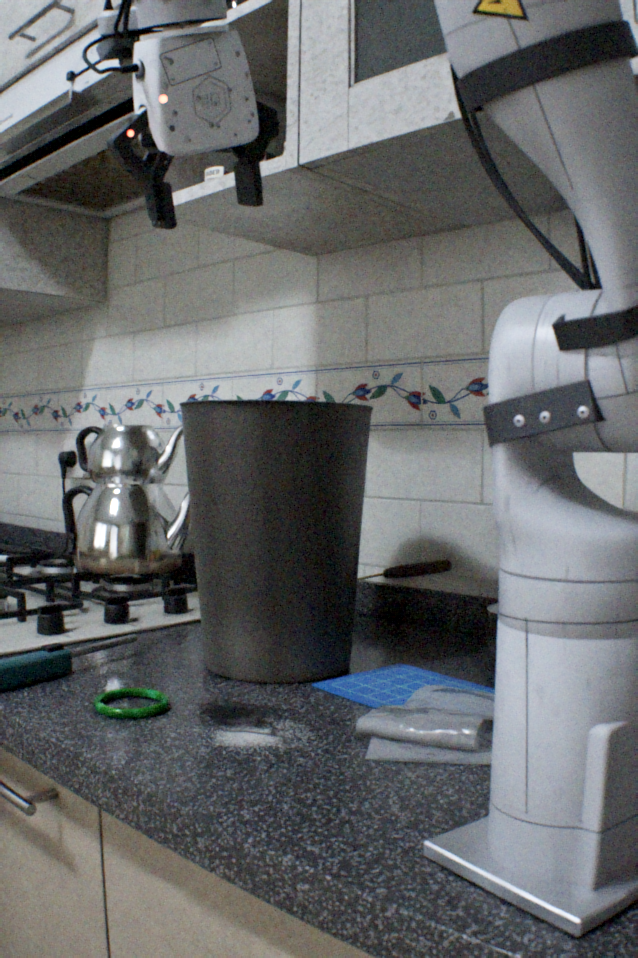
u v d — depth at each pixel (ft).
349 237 3.812
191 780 1.903
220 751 2.104
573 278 1.538
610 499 3.139
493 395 1.426
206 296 4.815
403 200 3.203
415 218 3.461
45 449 6.135
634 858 1.371
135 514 4.078
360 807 1.765
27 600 3.988
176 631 3.512
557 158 1.197
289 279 4.343
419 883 1.422
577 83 1.135
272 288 4.432
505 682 1.436
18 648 3.034
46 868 2.471
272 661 2.729
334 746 2.155
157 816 1.811
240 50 2.110
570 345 1.318
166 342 5.080
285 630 2.717
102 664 2.934
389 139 2.544
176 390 5.009
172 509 4.280
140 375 5.270
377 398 3.941
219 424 2.621
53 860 2.434
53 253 5.224
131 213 5.363
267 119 2.316
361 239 3.846
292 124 2.824
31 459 6.293
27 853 2.560
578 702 1.330
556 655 1.345
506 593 1.443
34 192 4.888
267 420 2.600
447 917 1.300
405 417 3.827
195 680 2.768
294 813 1.732
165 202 2.157
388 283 3.891
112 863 2.190
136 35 2.171
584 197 1.205
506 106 1.203
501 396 1.415
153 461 4.171
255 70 3.591
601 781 1.300
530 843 1.366
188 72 2.021
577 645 1.330
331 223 3.568
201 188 3.169
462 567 3.614
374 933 1.370
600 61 1.131
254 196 2.347
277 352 4.407
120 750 2.083
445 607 3.611
